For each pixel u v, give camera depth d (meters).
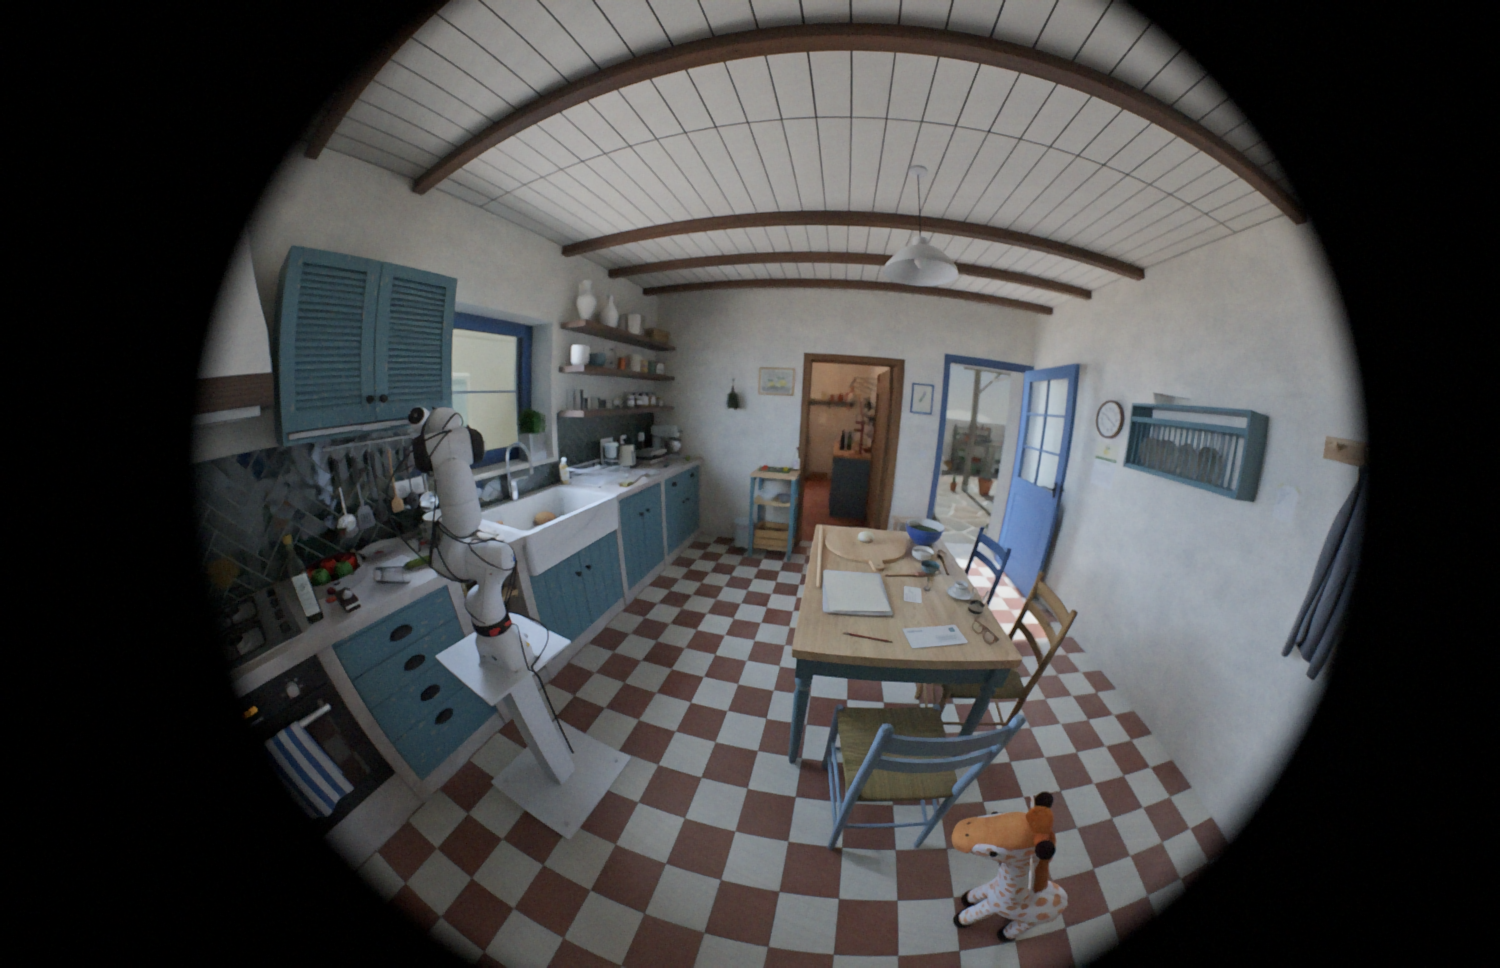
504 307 1.562
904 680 1.009
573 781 0.929
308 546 0.614
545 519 1.900
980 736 0.557
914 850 0.750
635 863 0.669
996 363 2.882
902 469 3.265
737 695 1.585
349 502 0.816
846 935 0.467
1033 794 0.864
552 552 1.505
